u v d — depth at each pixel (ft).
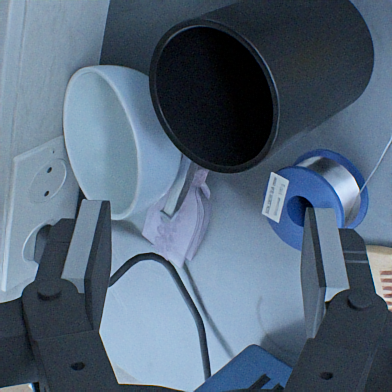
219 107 1.591
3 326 0.607
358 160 1.674
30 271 2.203
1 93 1.800
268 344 2.019
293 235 1.707
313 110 1.433
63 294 0.614
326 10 1.490
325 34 1.451
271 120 1.614
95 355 0.534
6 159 1.926
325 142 1.707
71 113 1.981
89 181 1.998
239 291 2.013
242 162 1.443
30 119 1.903
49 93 1.907
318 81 1.419
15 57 1.771
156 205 2.024
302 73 1.383
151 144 1.749
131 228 2.167
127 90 1.756
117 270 2.073
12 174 1.945
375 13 1.531
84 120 2.005
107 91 1.975
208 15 1.381
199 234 1.989
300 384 0.514
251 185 1.869
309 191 1.642
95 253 0.665
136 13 1.888
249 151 1.500
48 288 0.611
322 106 1.457
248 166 1.424
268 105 1.652
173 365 2.270
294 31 1.404
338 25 1.486
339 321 0.593
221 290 2.049
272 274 1.928
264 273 1.942
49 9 1.759
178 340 2.218
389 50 1.542
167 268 2.072
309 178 1.630
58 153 2.031
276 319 1.972
